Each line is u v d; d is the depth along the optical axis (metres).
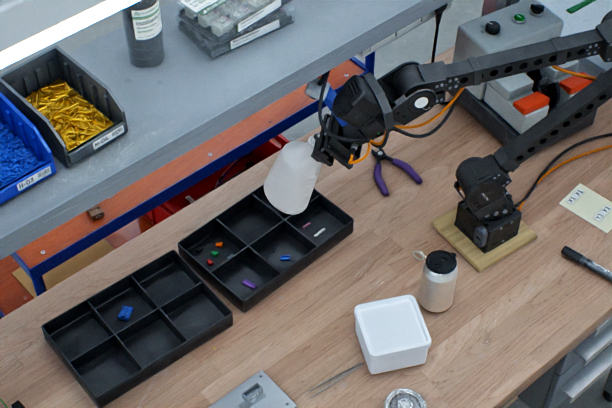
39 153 1.538
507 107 2.247
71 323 2.000
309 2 1.812
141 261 2.104
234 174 3.094
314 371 1.931
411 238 2.142
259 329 1.994
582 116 1.941
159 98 1.651
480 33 2.255
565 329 1.990
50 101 1.612
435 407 1.879
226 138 2.478
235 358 1.950
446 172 2.265
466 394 1.897
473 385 1.909
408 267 2.092
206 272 2.046
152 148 1.578
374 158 2.293
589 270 2.085
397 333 1.907
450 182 2.245
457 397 1.893
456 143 2.323
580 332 1.985
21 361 1.946
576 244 2.129
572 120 1.942
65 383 1.914
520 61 1.791
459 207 2.105
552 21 2.291
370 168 2.273
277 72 1.691
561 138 2.309
